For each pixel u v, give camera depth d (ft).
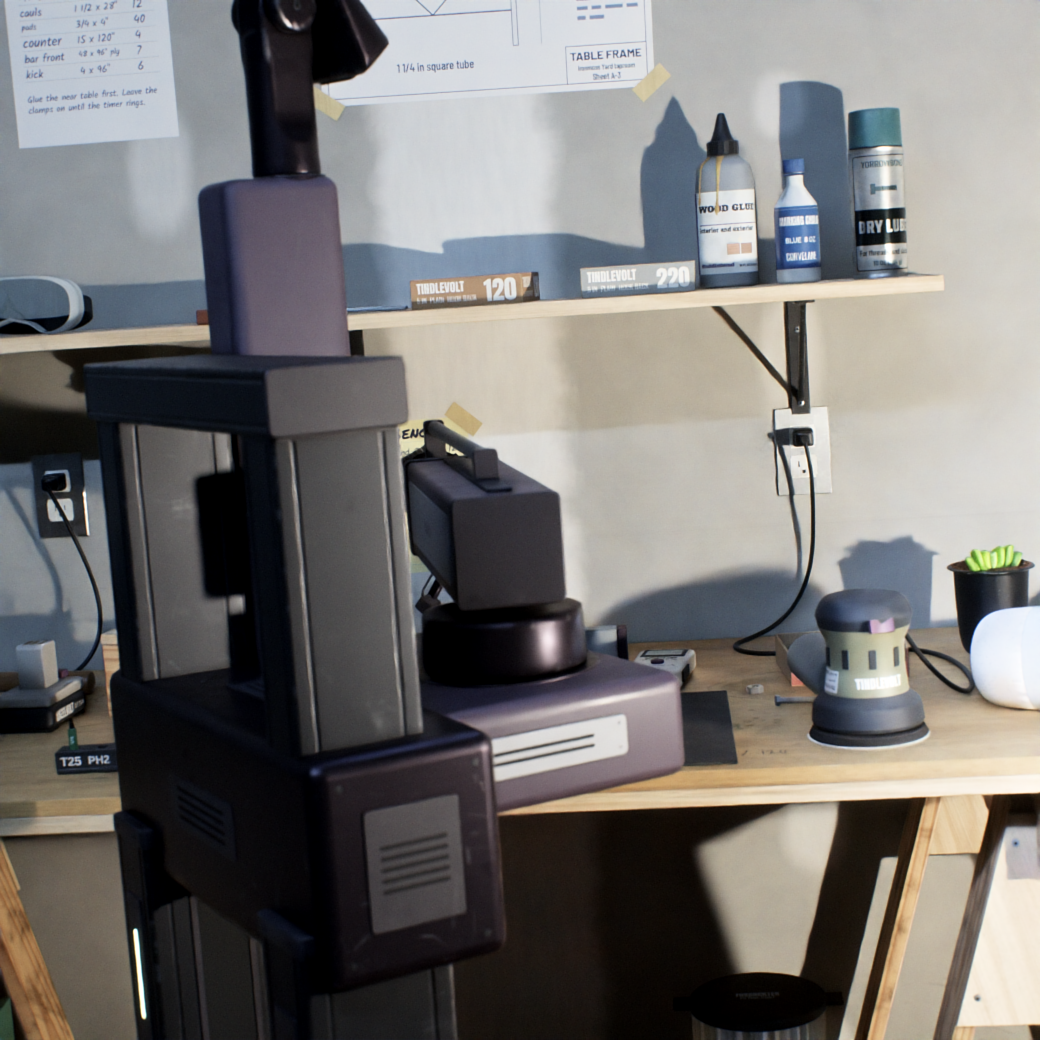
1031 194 8.058
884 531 8.308
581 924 8.671
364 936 4.487
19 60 8.335
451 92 8.199
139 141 8.343
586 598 8.459
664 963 8.664
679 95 8.122
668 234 8.208
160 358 5.571
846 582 8.352
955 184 8.078
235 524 5.572
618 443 8.351
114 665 7.615
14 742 7.329
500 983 8.743
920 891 8.518
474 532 5.205
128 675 5.564
